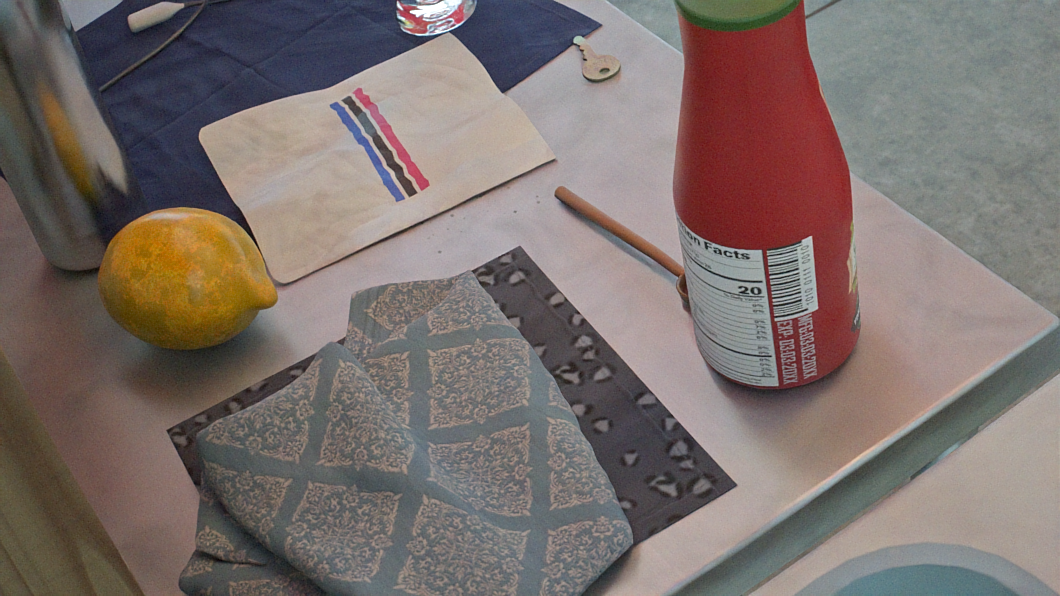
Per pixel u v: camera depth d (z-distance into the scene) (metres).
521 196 0.963
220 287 0.861
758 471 0.790
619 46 1.061
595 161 0.978
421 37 1.096
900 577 0.576
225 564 0.774
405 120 1.018
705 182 0.755
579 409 0.833
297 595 0.752
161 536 0.800
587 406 0.834
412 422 0.823
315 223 0.956
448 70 1.047
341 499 0.768
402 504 0.759
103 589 0.606
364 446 0.777
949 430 0.820
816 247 0.773
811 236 0.767
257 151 1.013
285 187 0.970
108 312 0.878
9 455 0.556
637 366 0.851
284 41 1.115
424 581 0.734
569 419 0.807
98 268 0.963
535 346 0.870
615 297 0.891
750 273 0.773
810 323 0.798
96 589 0.604
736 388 0.832
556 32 1.080
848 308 0.815
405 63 1.065
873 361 0.833
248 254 0.878
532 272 0.913
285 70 1.090
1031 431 0.786
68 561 0.590
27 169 0.906
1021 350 0.828
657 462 0.801
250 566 0.772
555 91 1.034
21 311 0.942
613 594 0.746
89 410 0.873
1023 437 0.784
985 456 0.778
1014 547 0.737
